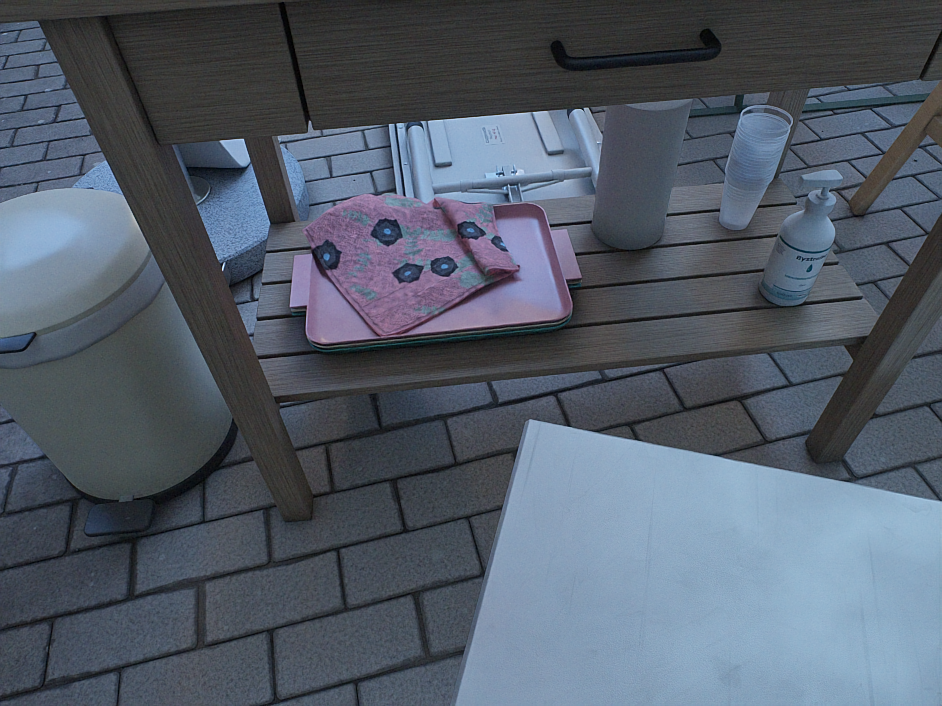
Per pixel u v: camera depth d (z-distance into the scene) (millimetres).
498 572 201
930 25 559
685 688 179
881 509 210
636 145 917
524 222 1071
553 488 219
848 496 214
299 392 883
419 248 1021
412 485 1063
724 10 532
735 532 207
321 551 998
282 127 565
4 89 1958
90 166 1681
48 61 2066
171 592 961
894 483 1039
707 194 1134
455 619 924
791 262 901
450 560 979
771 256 933
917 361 1195
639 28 535
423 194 1430
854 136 1664
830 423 1011
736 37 549
